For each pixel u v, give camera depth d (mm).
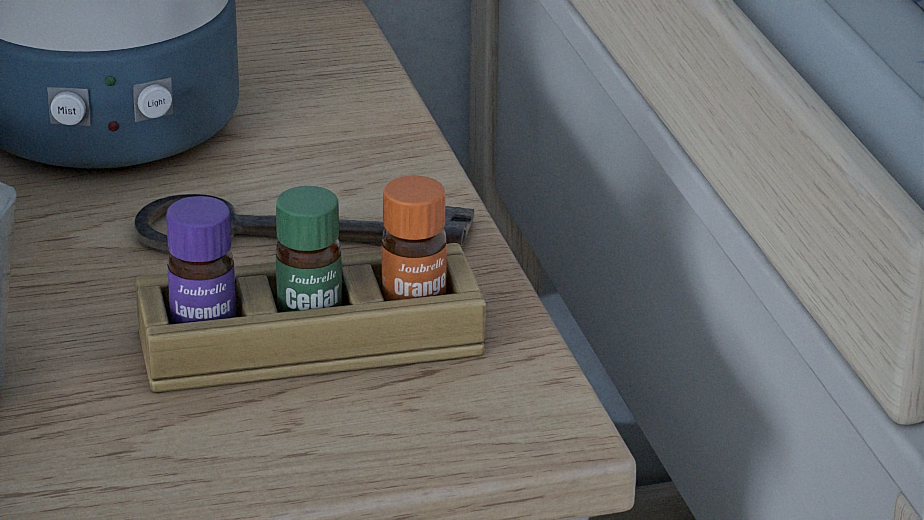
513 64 1265
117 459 884
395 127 1115
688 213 1028
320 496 866
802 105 886
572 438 899
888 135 897
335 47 1189
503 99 1293
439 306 931
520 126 1267
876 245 827
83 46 1030
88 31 1026
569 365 942
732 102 943
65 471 877
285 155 1090
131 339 955
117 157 1056
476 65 1315
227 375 925
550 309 1461
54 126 1049
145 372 935
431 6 1336
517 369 939
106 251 1014
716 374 1020
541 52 1212
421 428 904
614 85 1085
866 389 858
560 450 892
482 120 1318
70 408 913
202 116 1072
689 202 1007
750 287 952
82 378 930
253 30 1205
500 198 1339
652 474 1548
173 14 1039
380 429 903
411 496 868
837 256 861
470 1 1341
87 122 1045
